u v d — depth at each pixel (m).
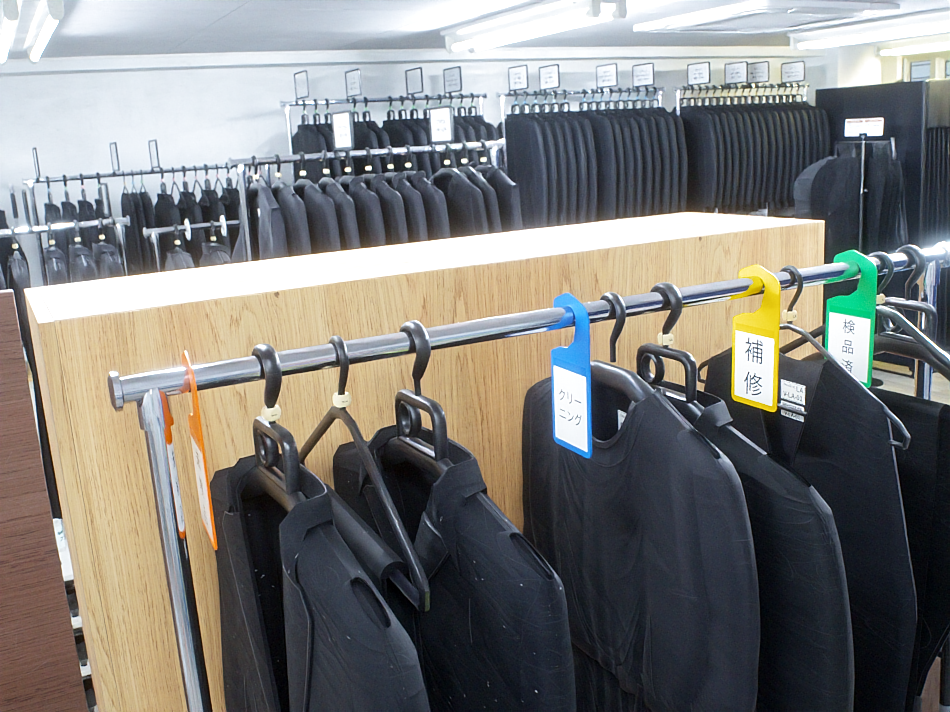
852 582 1.220
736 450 1.079
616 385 1.133
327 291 1.251
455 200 3.311
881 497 1.153
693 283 1.544
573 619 1.293
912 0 4.474
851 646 1.003
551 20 3.914
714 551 0.983
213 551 1.240
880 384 6.526
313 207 3.027
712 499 0.974
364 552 0.952
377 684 0.763
